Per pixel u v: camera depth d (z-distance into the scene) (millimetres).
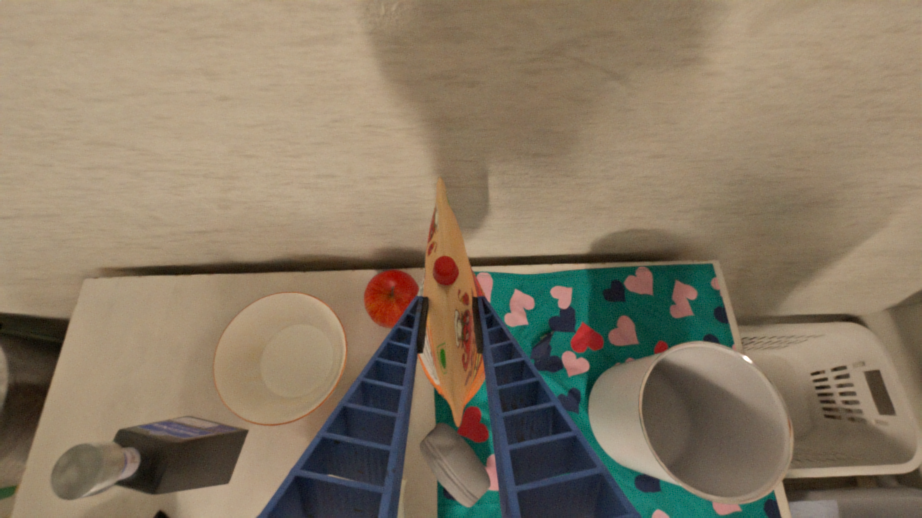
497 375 110
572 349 517
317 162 347
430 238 161
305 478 74
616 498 71
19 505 449
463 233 500
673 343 522
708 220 489
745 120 315
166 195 390
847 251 614
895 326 1040
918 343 990
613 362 512
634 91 281
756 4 222
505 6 218
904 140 347
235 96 272
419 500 456
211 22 221
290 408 457
